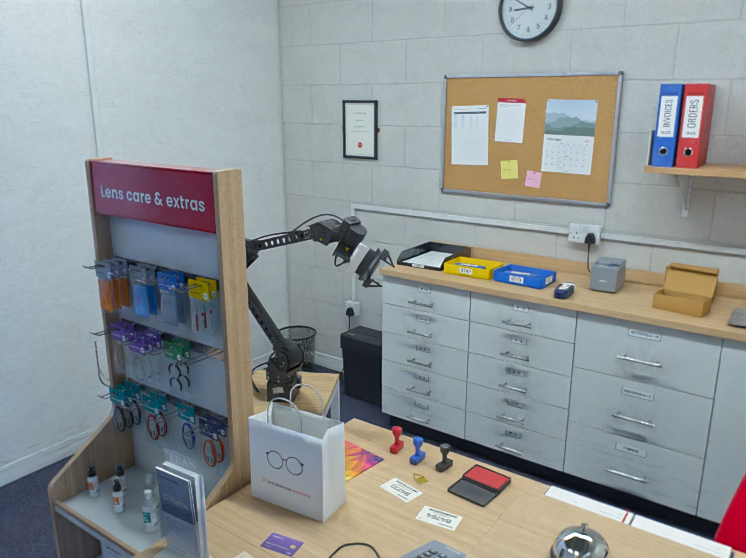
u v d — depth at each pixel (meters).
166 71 3.385
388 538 1.511
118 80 3.175
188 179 1.562
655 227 2.947
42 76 2.880
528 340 2.909
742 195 2.718
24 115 2.844
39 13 2.828
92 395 3.330
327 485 1.582
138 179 1.678
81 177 3.099
